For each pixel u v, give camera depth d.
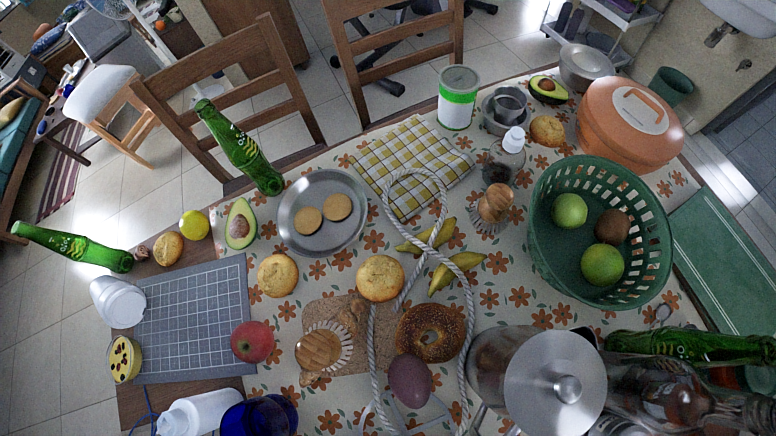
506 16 1.902
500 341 0.278
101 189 1.684
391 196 0.494
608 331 0.366
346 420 0.365
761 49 0.795
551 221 0.451
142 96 0.608
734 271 0.344
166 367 0.415
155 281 0.490
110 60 1.465
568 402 0.176
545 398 0.195
